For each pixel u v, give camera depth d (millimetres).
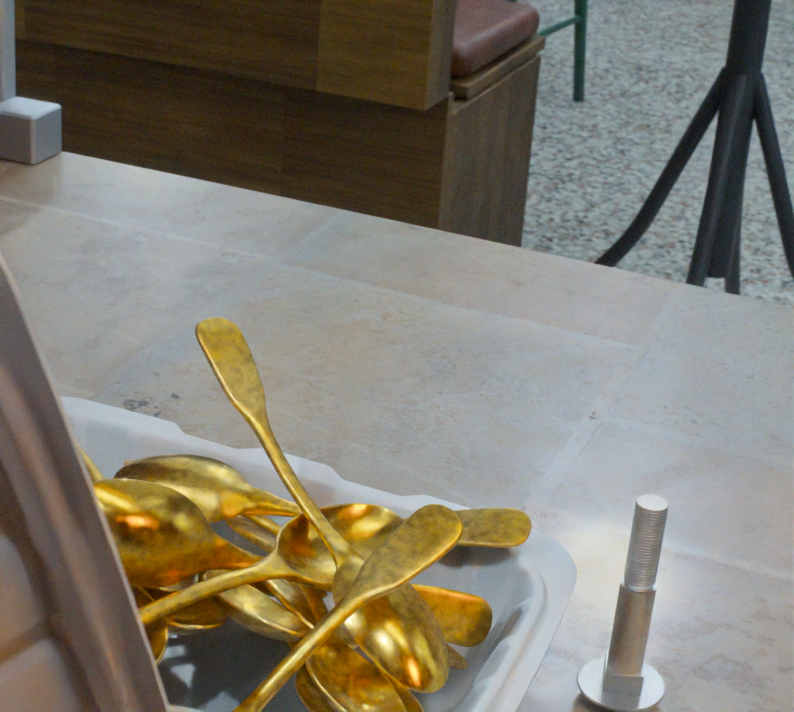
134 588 393
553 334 663
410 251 735
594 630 473
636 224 2121
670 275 2670
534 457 567
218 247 724
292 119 2138
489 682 388
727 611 486
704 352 657
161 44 2079
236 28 2027
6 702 194
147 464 467
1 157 811
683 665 459
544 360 640
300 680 392
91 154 2290
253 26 2016
